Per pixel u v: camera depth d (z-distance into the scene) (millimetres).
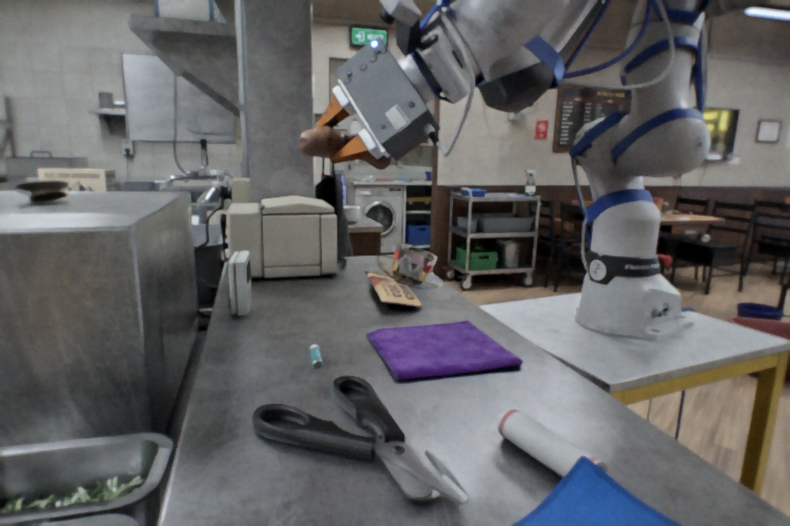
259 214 841
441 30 533
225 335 599
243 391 459
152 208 669
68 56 3834
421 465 340
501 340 600
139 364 539
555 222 4933
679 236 5121
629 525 292
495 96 662
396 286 764
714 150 5565
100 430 543
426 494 315
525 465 356
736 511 314
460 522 300
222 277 877
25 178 3545
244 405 433
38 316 503
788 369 2804
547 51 643
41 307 502
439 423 410
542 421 417
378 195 6116
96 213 606
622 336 887
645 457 369
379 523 297
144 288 548
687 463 363
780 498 1845
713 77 5453
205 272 1204
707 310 4165
